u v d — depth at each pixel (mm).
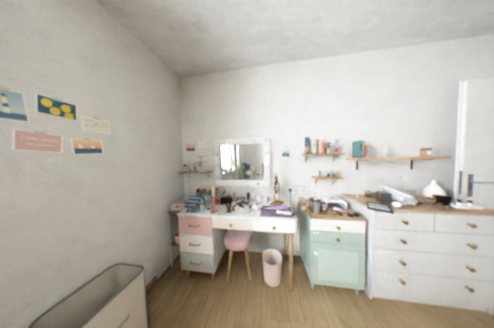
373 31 1157
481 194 1135
